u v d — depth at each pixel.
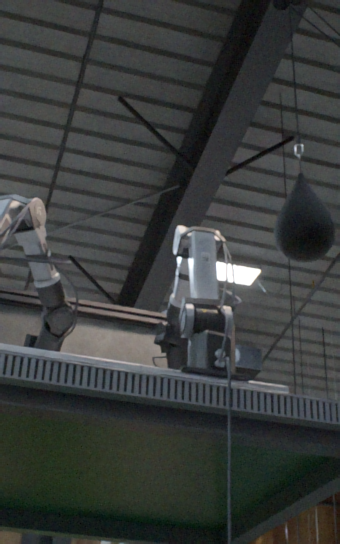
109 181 9.037
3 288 2.398
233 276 1.631
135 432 1.537
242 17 7.340
